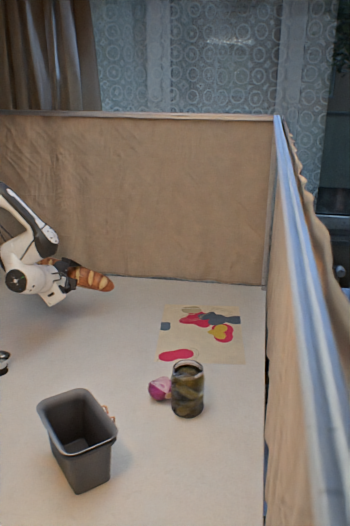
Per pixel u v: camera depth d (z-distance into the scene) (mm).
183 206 2040
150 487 1081
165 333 1716
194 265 2126
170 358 1566
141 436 1232
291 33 2132
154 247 2133
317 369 264
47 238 1394
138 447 1196
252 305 1926
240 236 2047
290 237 474
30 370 1500
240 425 1272
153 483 1091
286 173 796
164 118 1922
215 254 2104
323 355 284
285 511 709
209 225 2059
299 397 620
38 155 2059
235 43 2099
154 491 1071
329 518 176
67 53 2063
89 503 1040
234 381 1453
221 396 1385
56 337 1686
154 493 1066
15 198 1378
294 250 439
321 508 182
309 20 2063
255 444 1208
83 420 1200
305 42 2235
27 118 2005
